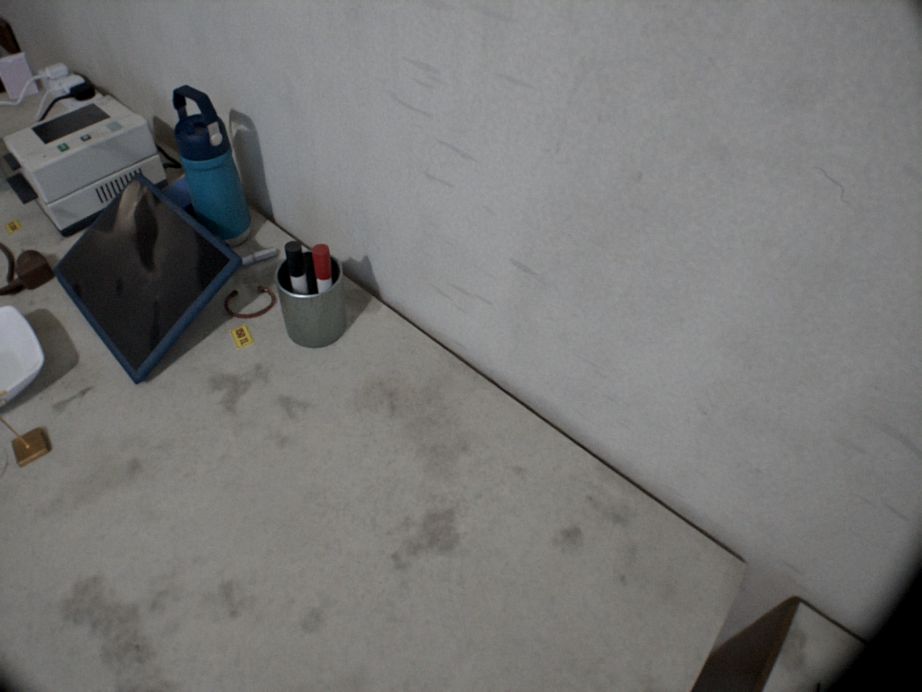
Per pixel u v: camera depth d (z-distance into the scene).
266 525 0.479
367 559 0.462
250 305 0.674
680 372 0.425
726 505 0.464
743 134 0.297
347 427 0.557
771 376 0.365
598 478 0.526
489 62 0.396
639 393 0.471
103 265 0.650
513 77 0.388
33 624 0.394
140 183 0.695
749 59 0.273
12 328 0.589
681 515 0.517
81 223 0.756
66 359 0.598
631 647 0.412
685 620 0.427
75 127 0.738
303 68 0.561
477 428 0.562
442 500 0.505
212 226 0.712
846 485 0.360
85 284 0.646
